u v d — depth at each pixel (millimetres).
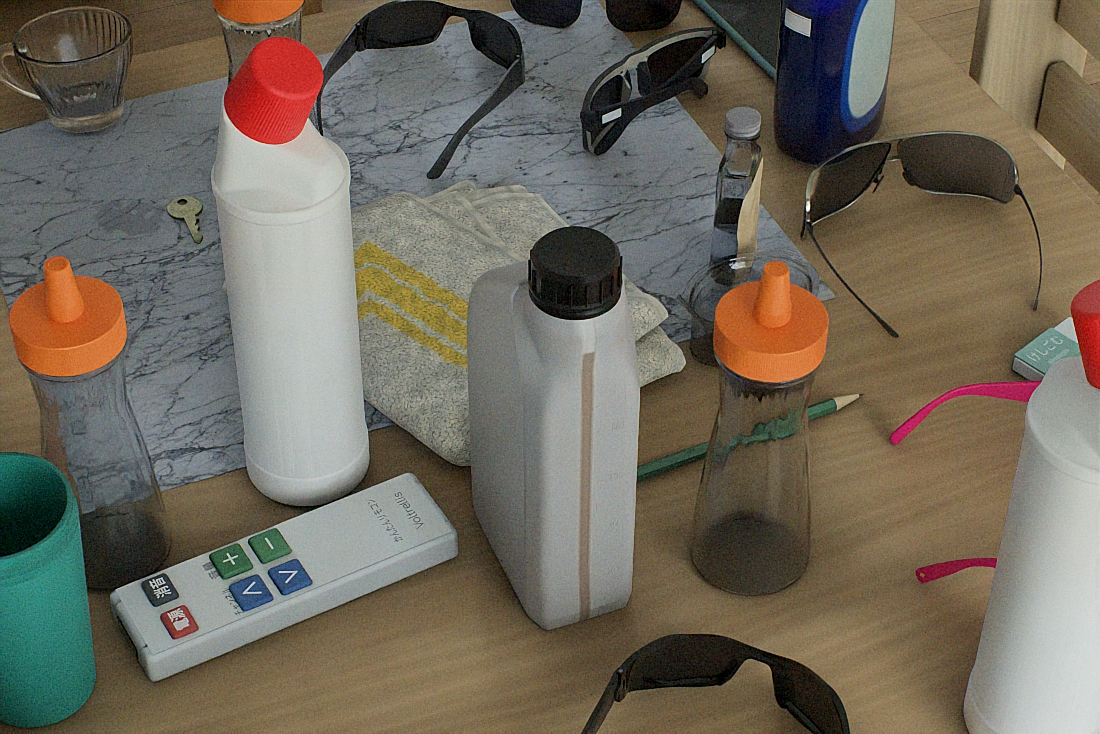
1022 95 1601
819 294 1341
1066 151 1592
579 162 1440
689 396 1274
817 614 1149
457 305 1283
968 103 1492
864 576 1169
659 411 1264
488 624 1144
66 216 1398
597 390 1030
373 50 1537
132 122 1474
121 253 1370
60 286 1047
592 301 997
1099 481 930
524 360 1028
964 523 1198
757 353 1045
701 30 1473
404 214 1347
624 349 1032
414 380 1235
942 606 1153
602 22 1564
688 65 1456
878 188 1421
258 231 1069
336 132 1465
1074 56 1596
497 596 1158
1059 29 1572
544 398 1027
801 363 1052
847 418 1260
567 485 1067
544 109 1485
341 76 1514
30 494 1064
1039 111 1619
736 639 1136
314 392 1147
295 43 1041
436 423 1215
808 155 1423
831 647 1132
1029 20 1553
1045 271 1359
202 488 1218
